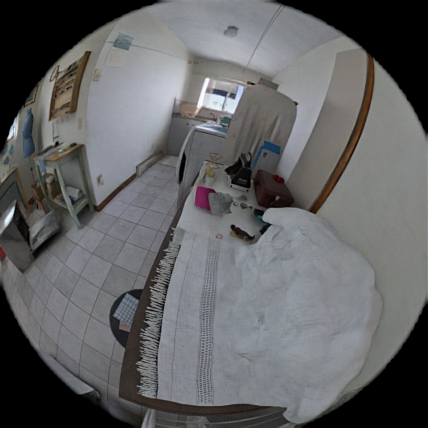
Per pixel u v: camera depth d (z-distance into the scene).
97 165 1.002
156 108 1.603
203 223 0.508
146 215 1.434
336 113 0.409
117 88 0.692
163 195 1.763
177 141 2.627
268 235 0.390
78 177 0.959
